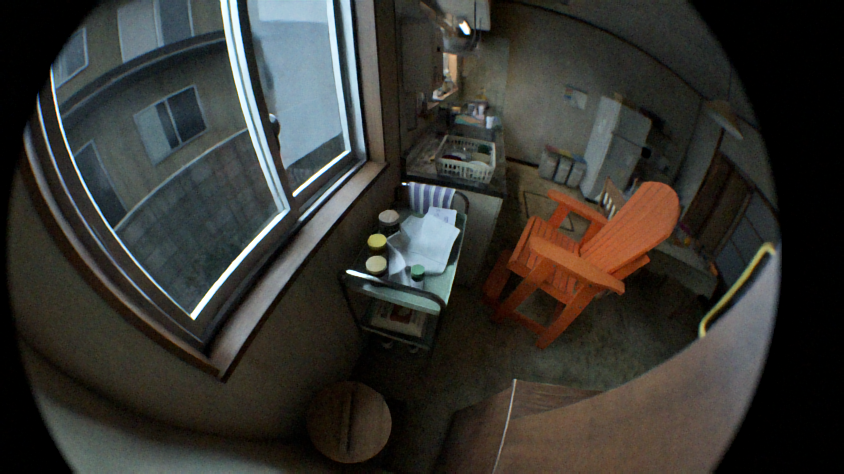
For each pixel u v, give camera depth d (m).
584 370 1.038
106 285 0.131
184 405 0.254
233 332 0.409
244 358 0.423
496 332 1.330
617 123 1.492
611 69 1.381
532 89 2.192
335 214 0.674
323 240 0.616
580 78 1.738
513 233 1.956
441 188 0.894
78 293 0.086
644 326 1.107
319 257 0.654
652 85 1.093
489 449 0.396
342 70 0.637
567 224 2.024
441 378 1.165
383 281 0.597
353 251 0.861
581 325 1.263
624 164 1.735
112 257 0.173
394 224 0.759
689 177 1.260
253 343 0.449
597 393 0.370
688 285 0.710
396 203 1.022
